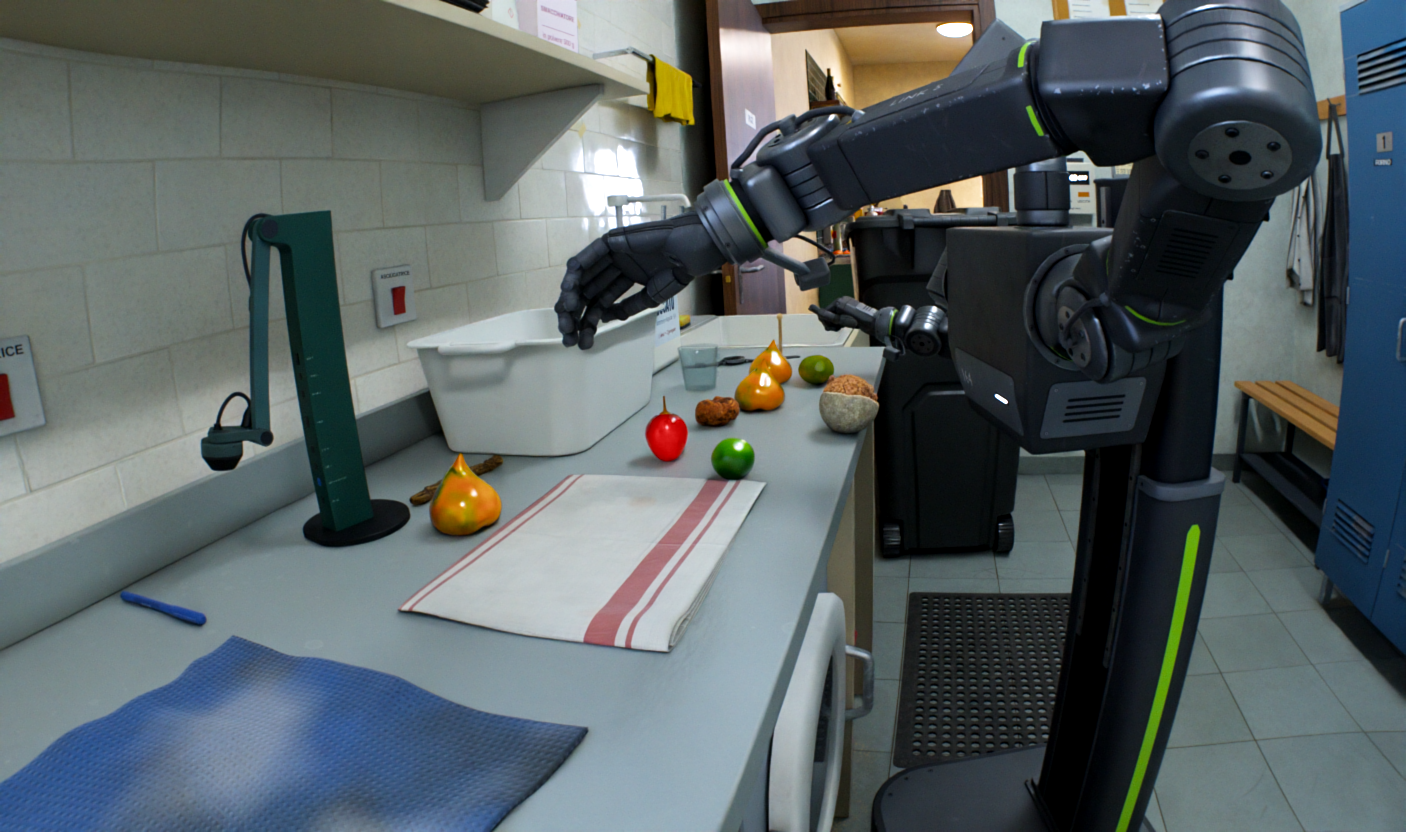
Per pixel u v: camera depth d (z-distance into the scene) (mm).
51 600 472
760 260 2861
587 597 565
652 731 405
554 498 789
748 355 1607
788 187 506
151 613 511
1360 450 1568
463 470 725
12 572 442
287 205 816
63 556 488
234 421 740
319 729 387
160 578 581
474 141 1225
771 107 3318
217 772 329
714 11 2183
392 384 1032
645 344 1162
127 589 550
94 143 529
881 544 2669
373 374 991
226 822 291
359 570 626
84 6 418
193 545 648
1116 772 819
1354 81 1461
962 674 1807
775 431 1018
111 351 569
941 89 409
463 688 448
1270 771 1201
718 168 2287
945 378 2384
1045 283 648
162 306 634
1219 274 423
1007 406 755
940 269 991
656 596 559
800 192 503
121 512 570
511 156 1235
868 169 455
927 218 2186
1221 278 426
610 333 1008
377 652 488
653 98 1817
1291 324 2772
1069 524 2665
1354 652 1509
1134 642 790
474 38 803
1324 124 2297
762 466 876
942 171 421
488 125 1234
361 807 322
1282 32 271
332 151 890
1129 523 805
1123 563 816
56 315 504
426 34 751
